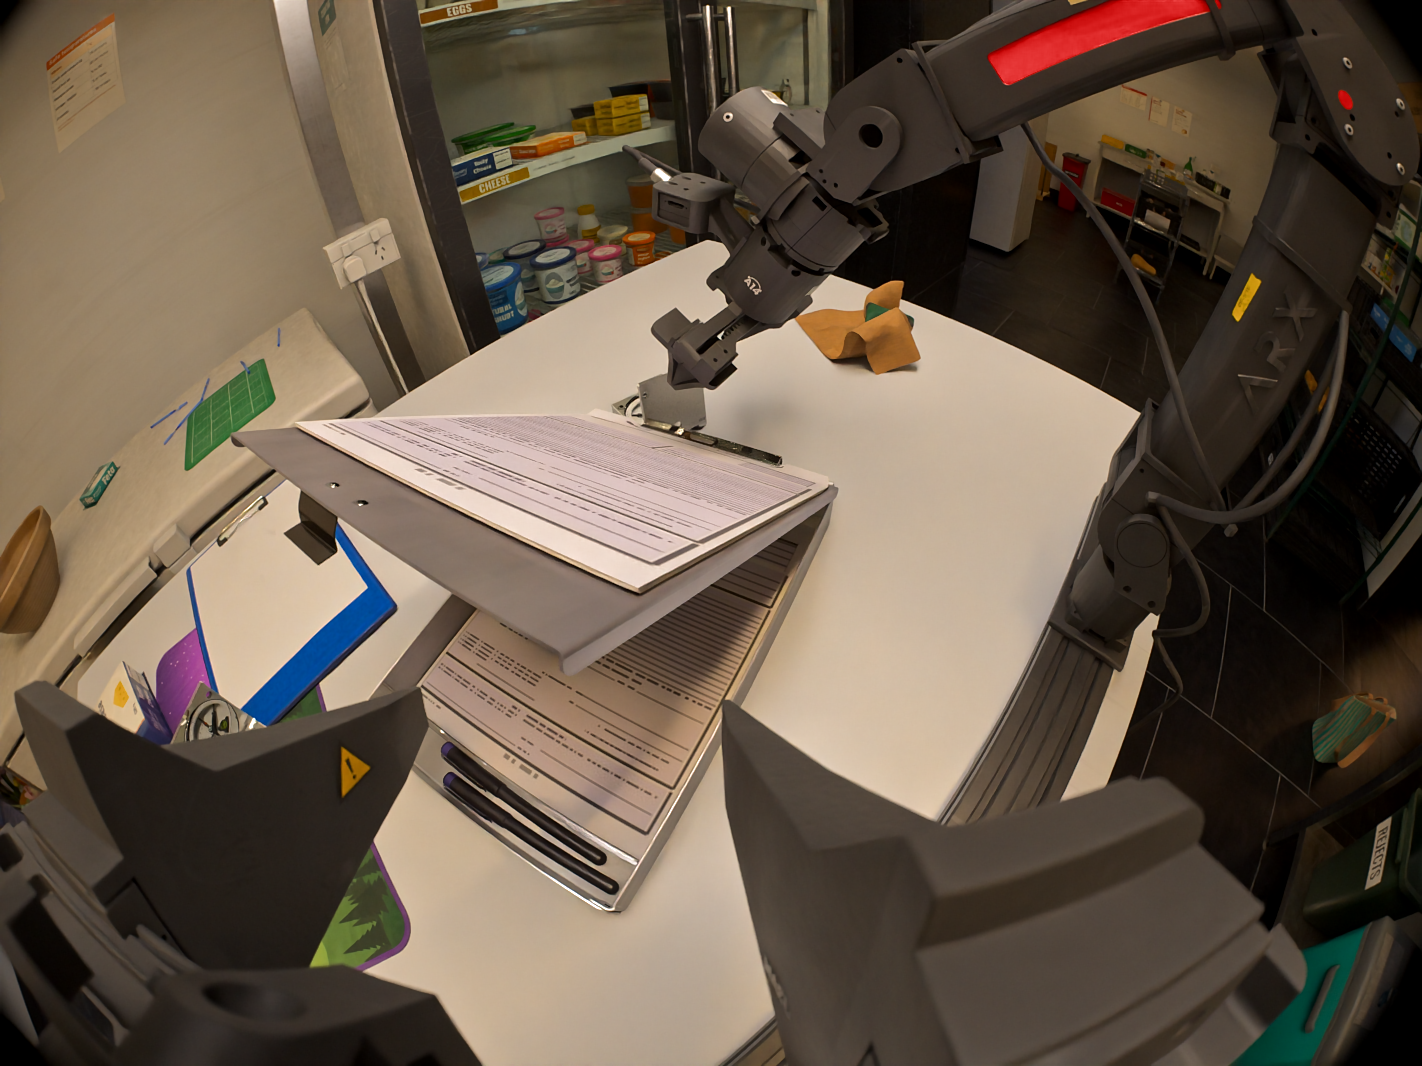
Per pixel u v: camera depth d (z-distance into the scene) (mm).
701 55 783
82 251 500
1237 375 149
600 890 261
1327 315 94
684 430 446
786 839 54
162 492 598
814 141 237
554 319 714
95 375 672
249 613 401
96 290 584
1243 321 134
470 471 208
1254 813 734
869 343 535
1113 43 103
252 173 789
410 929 237
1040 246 3189
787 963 51
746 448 426
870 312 585
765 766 69
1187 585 1262
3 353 383
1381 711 534
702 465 338
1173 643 1146
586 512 192
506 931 243
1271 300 117
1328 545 1051
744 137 255
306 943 52
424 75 499
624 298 738
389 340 840
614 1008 212
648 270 803
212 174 704
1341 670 862
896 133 195
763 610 382
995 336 2252
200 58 481
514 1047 191
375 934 230
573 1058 189
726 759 88
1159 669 1106
